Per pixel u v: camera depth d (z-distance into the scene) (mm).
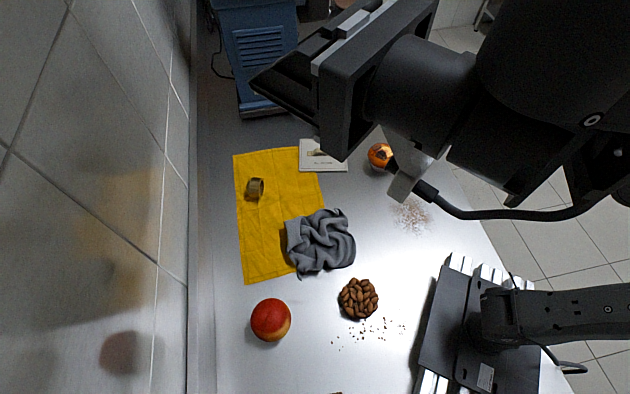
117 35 446
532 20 110
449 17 2497
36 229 242
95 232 314
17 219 226
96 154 340
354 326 595
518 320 408
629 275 1454
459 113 158
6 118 232
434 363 522
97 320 293
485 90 167
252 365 560
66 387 243
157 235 459
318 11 690
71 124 307
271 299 569
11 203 224
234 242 688
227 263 662
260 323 537
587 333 354
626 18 93
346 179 780
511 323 422
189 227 598
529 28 112
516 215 213
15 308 212
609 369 1248
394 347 576
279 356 568
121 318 332
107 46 410
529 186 166
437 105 162
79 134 317
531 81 120
